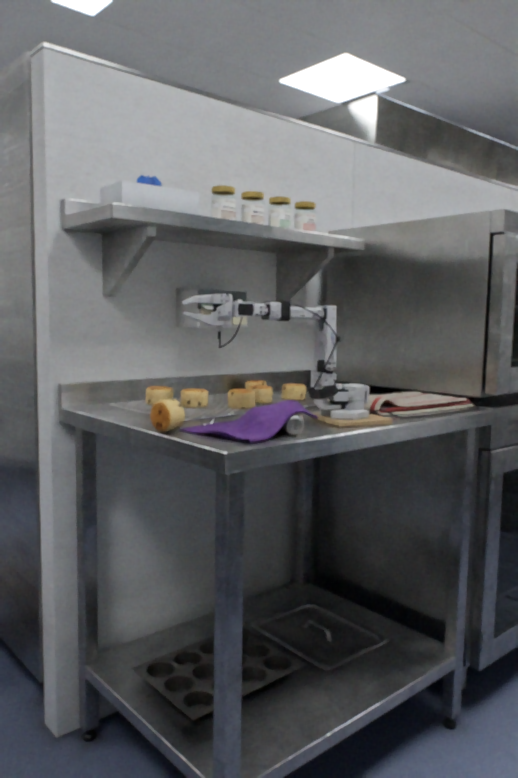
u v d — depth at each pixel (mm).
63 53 1539
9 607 1916
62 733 1703
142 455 1788
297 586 2161
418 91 4062
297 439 1213
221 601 1170
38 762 1600
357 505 2089
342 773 1579
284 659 1646
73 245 1599
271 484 2131
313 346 2203
